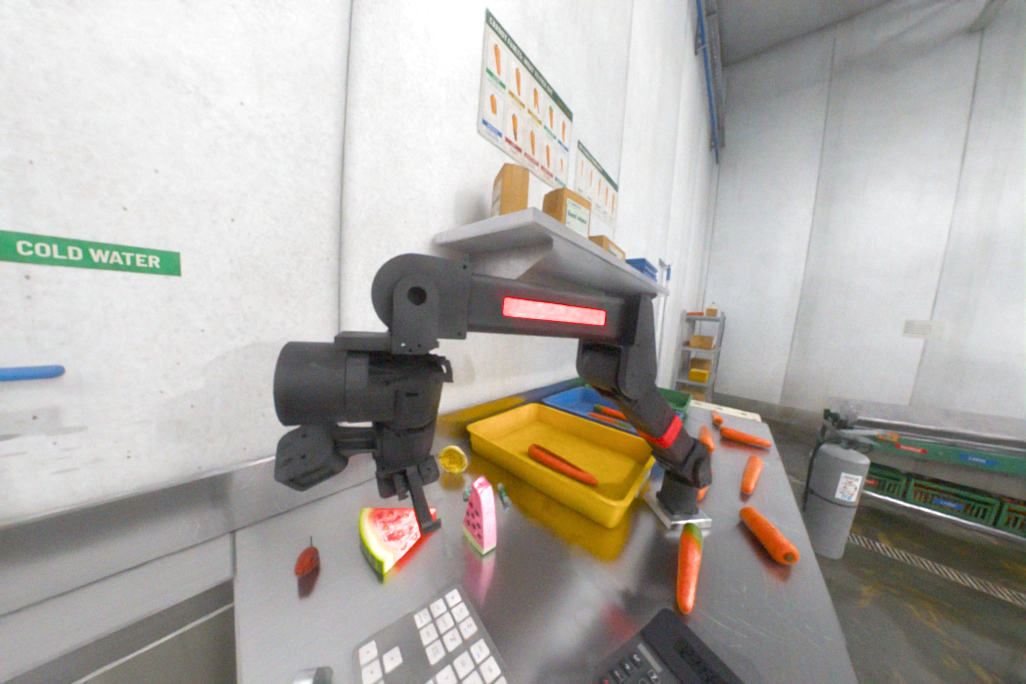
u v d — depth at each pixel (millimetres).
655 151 1619
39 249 219
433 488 493
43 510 235
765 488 548
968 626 950
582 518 444
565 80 819
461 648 240
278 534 353
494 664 228
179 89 269
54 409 236
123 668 224
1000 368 2296
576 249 506
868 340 2924
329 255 416
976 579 1166
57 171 220
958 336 2470
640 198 1499
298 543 343
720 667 222
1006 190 2216
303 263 391
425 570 328
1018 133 2141
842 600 1079
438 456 554
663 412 351
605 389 322
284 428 399
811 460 1387
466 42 537
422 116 494
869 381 2929
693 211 2965
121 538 267
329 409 171
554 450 669
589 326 267
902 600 1071
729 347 3896
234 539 337
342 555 335
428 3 463
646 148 1483
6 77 191
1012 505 1420
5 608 211
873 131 2781
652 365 298
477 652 237
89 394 253
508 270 541
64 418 242
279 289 373
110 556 262
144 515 280
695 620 284
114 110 239
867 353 2933
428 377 206
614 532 415
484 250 575
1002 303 2274
